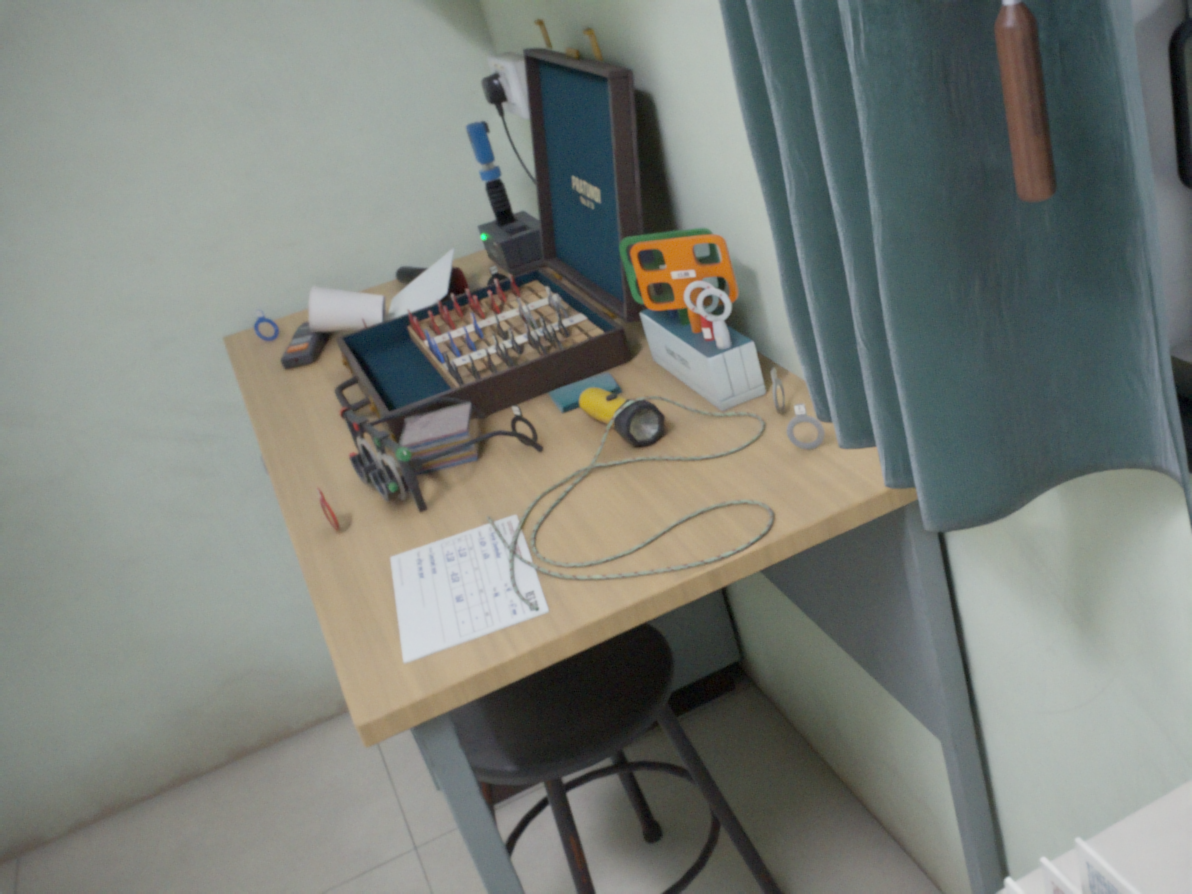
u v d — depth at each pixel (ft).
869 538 4.514
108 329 6.659
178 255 6.692
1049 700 4.024
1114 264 2.646
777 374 4.894
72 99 6.259
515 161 7.305
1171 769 3.513
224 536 7.267
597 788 6.850
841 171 2.640
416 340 5.844
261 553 7.391
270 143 6.712
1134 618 3.379
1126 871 2.659
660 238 4.804
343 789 7.281
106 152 6.395
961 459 2.711
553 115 5.797
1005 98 2.305
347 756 7.545
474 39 6.992
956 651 4.386
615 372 5.237
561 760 4.808
